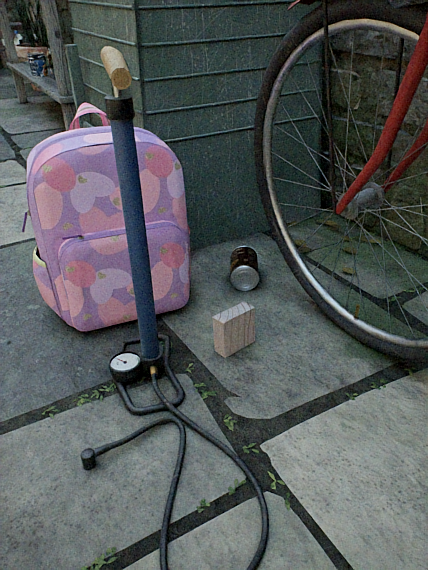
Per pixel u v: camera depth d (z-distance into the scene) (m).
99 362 1.056
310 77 1.467
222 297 1.266
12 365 1.055
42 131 2.736
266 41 1.355
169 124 1.307
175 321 1.179
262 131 1.103
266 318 1.182
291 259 1.208
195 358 1.061
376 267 1.386
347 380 0.996
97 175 1.002
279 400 0.950
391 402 0.943
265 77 1.008
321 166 1.704
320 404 0.941
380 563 0.690
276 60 0.959
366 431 0.883
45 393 0.981
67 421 0.917
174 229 1.087
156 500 0.775
